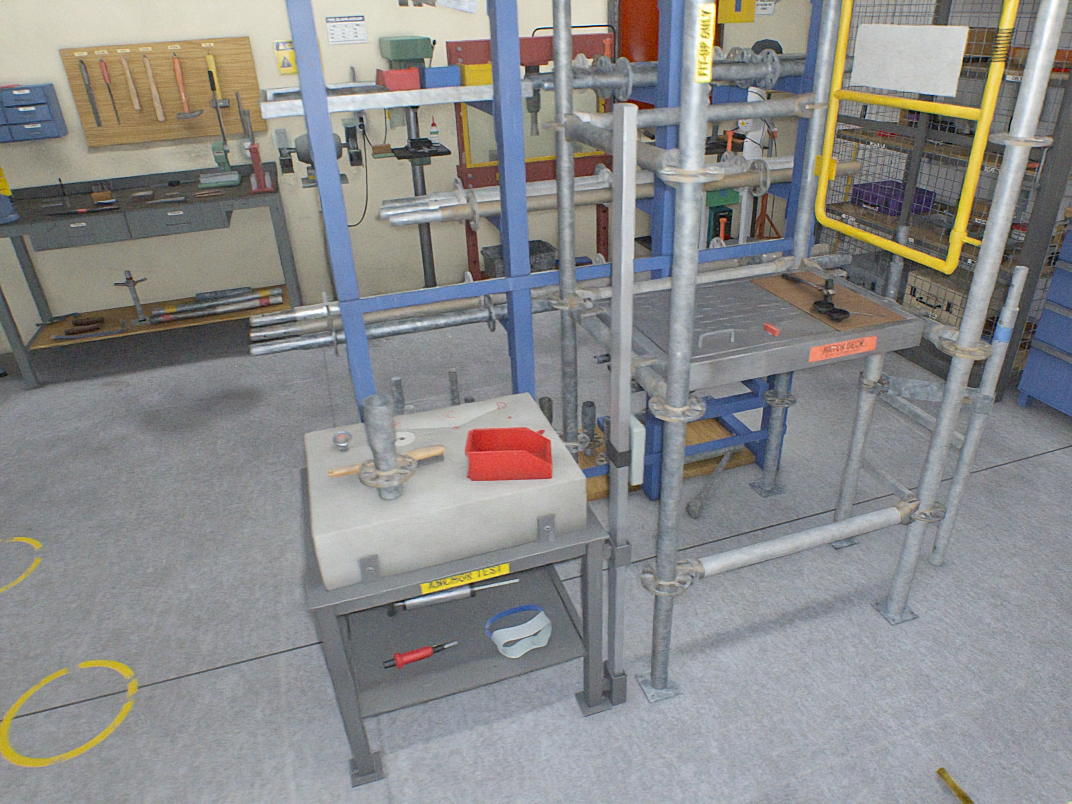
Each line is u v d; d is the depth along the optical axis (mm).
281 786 1785
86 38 3712
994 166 3064
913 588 2298
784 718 1902
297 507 2811
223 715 1976
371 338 2250
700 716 1920
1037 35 1435
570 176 1970
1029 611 2188
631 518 2673
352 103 1893
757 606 2261
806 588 2320
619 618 1816
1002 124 3707
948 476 2821
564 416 2347
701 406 1566
